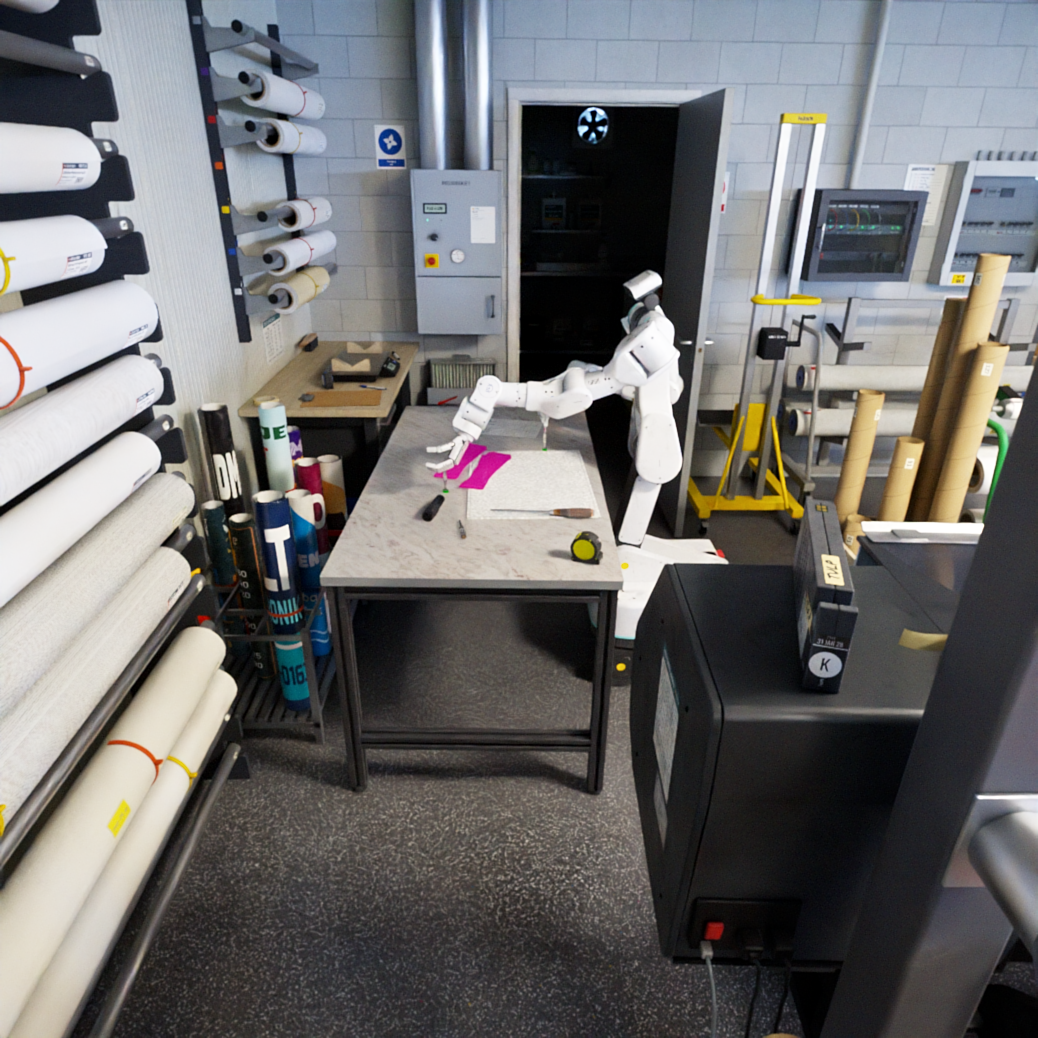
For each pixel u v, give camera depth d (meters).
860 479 2.665
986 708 0.644
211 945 1.830
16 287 1.219
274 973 1.768
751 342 3.602
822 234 3.682
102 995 1.717
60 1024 1.283
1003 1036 1.185
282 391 3.268
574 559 2.016
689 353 3.550
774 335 3.499
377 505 2.341
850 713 0.802
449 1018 1.679
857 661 0.882
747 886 0.948
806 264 3.830
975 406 2.318
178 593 1.757
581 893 1.972
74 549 1.459
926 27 3.628
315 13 3.551
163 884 1.841
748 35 3.627
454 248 3.750
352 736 2.197
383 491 2.443
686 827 0.916
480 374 4.252
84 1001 1.447
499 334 4.242
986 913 0.735
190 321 2.578
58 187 1.351
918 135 3.836
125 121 2.136
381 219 3.960
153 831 1.633
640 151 6.887
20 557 1.203
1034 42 3.665
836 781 0.837
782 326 3.583
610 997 1.725
